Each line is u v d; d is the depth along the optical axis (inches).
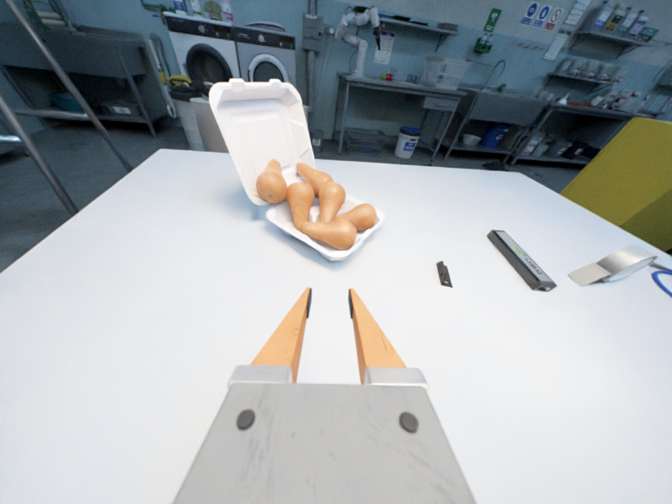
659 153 48.69
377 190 27.80
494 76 125.37
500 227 24.49
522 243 22.57
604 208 57.45
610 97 135.70
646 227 56.96
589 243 24.17
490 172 38.35
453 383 11.63
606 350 14.24
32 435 8.42
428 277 17.30
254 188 18.90
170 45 99.62
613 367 13.41
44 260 14.32
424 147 149.78
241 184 24.85
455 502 2.12
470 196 29.78
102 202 19.50
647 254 17.03
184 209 20.15
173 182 23.44
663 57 129.81
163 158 27.43
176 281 14.31
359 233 20.36
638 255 17.16
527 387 11.92
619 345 14.65
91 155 85.15
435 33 108.65
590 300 17.52
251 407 2.97
